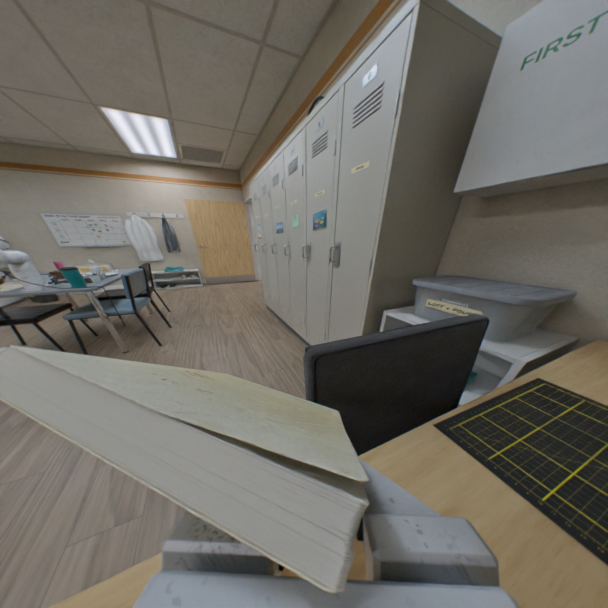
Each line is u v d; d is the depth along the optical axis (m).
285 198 1.351
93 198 3.092
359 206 0.787
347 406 0.354
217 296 3.301
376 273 0.818
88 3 1.088
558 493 0.228
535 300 0.492
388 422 0.430
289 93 1.682
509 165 0.545
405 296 0.960
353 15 1.024
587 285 0.590
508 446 0.280
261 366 1.429
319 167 0.949
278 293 2.010
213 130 2.326
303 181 1.100
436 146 0.657
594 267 0.572
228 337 1.870
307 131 0.963
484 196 0.726
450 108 0.616
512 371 0.532
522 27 0.473
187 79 1.598
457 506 0.219
